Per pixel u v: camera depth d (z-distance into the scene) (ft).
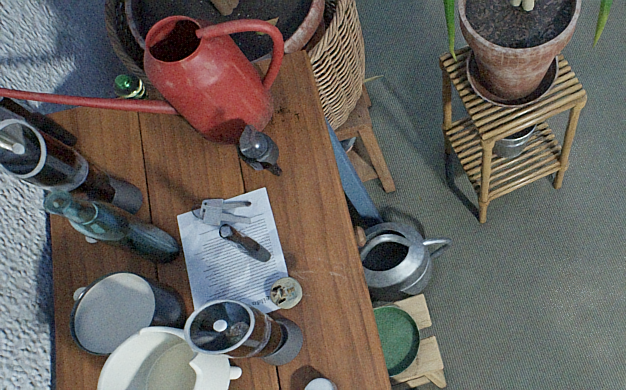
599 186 4.979
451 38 2.195
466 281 4.730
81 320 2.000
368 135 3.971
